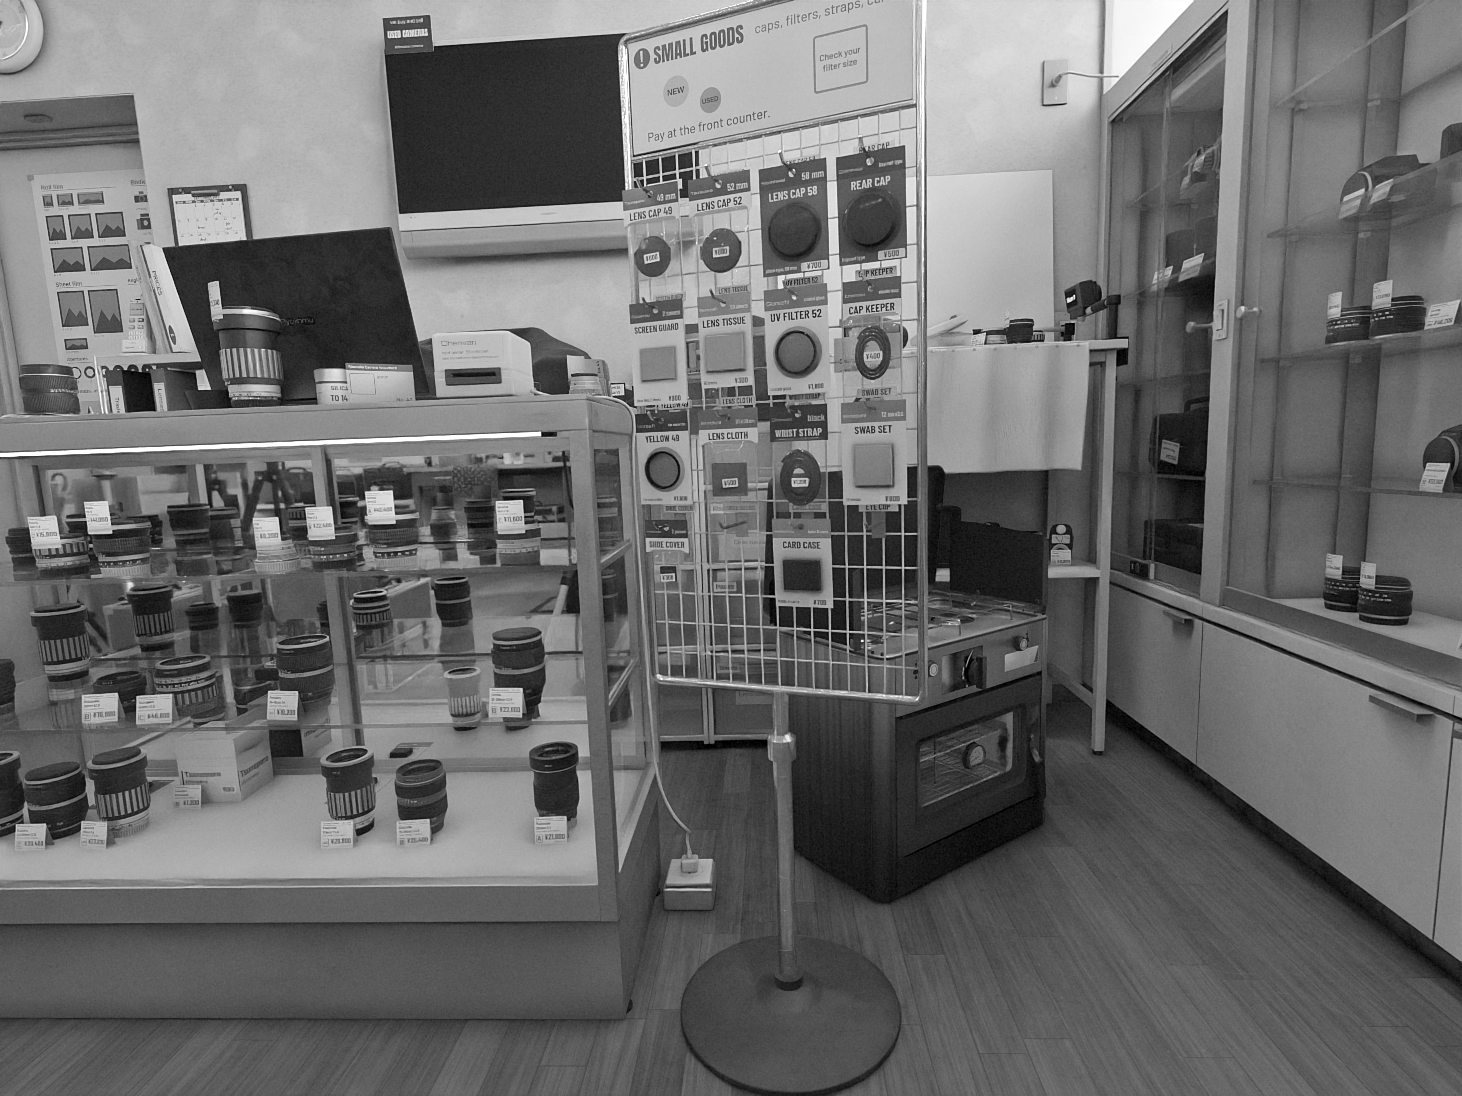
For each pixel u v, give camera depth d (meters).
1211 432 1.718
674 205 1.005
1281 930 1.307
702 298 1.015
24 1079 1.086
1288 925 1.319
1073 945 1.288
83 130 2.572
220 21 2.313
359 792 1.240
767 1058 1.049
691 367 1.084
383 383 1.057
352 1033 1.150
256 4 2.301
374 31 2.295
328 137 2.344
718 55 1.003
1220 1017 1.118
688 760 2.120
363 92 2.321
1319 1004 1.136
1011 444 1.932
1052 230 2.261
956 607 1.818
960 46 2.222
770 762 2.085
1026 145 2.250
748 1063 1.044
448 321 2.403
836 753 1.468
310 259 1.086
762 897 1.460
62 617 1.382
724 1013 1.132
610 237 2.256
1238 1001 1.148
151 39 2.330
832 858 1.513
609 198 2.233
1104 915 1.366
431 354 2.178
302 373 1.159
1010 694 1.573
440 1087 1.045
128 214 2.662
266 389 1.049
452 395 1.020
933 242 2.281
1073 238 2.279
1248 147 1.579
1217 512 1.704
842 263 0.962
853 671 1.404
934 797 1.613
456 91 2.212
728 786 1.947
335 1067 1.087
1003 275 2.276
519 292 2.380
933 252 2.282
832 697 1.066
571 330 2.388
